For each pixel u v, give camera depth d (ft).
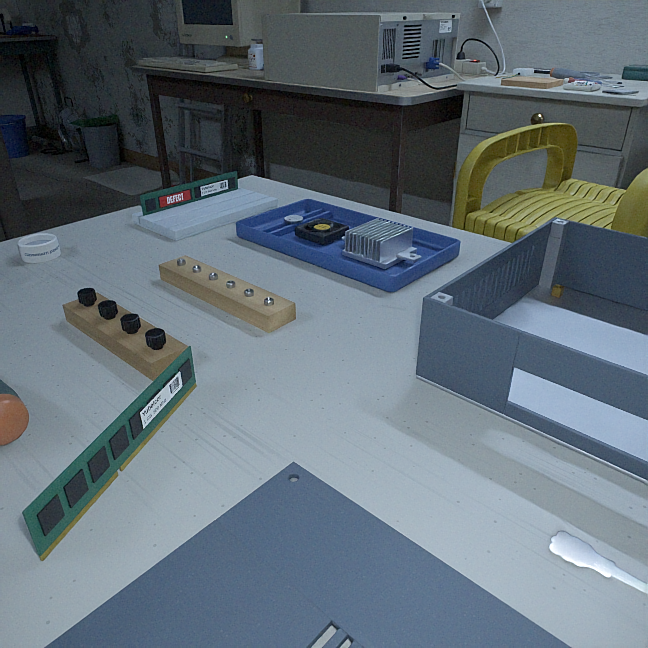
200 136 10.808
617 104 4.439
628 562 0.781
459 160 5.580
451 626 0.678
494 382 1.033
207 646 0.659
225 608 0.701
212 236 1.892
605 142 4.687
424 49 5.520
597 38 5.803
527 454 0.969
